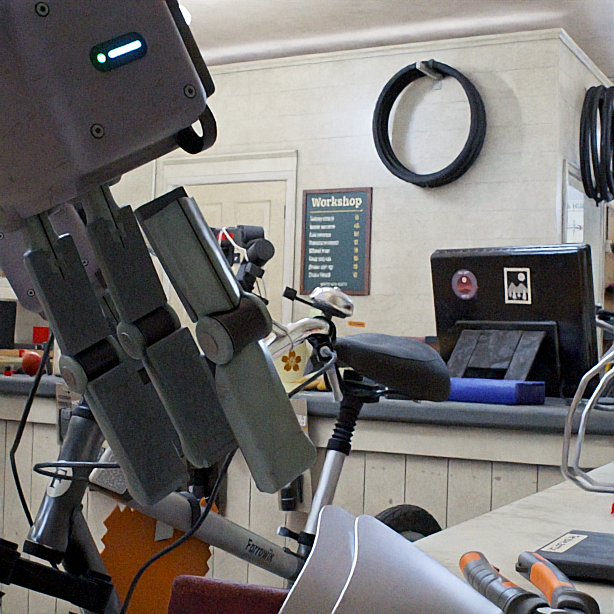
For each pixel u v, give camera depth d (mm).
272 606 594
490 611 390
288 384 2451
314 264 6685
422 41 6789
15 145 312
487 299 2558
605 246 7007
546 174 6012
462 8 6088
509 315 2523
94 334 365
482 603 395
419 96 6409
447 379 1609
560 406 2183
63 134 291
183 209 311
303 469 330
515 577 817
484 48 6222
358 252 6543
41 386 2697
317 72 6751
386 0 5998
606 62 7093
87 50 293
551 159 6001
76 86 290
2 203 341
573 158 6322
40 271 352
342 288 6584
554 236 5974
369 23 6446
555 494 1305
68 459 1019
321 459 2352
